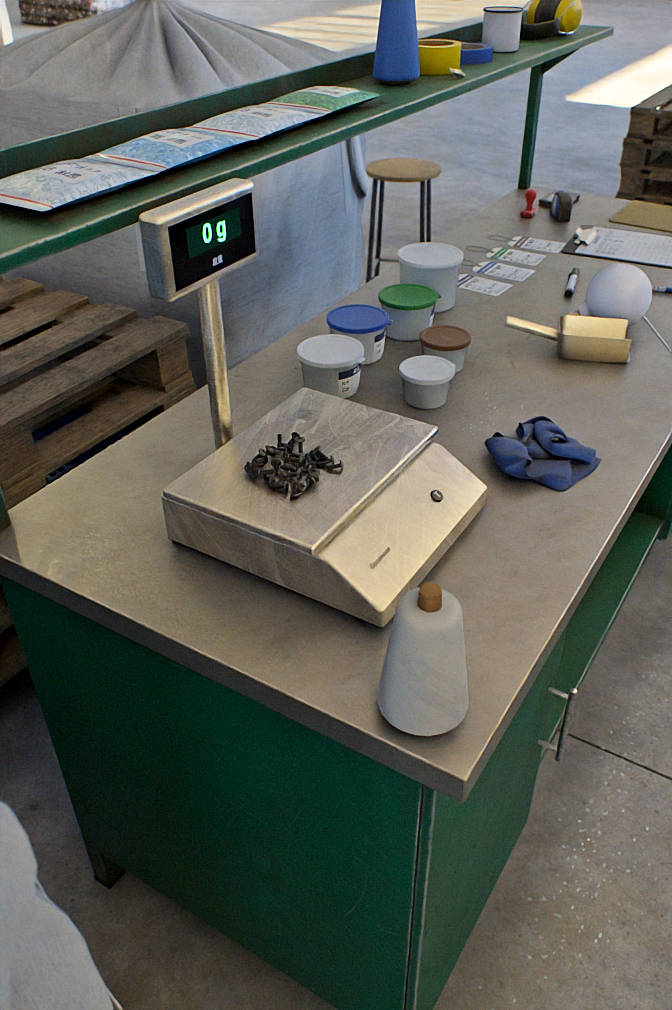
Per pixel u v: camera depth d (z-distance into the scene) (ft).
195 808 4.111
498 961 5.025
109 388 6.991
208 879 4.475
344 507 3.385
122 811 4.628
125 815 4.635
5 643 6.533
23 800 5.931
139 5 7.627
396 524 3.487
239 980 4.945
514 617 3.367
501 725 2.968
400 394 4.857
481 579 3.553
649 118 13.566
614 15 42.172
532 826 5.747
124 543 3.761
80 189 3.122
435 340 4.978
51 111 7.103
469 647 3.235
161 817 4.386
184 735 3.782
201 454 4.351
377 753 2.938
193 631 3.312
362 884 3.611
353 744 2.988
